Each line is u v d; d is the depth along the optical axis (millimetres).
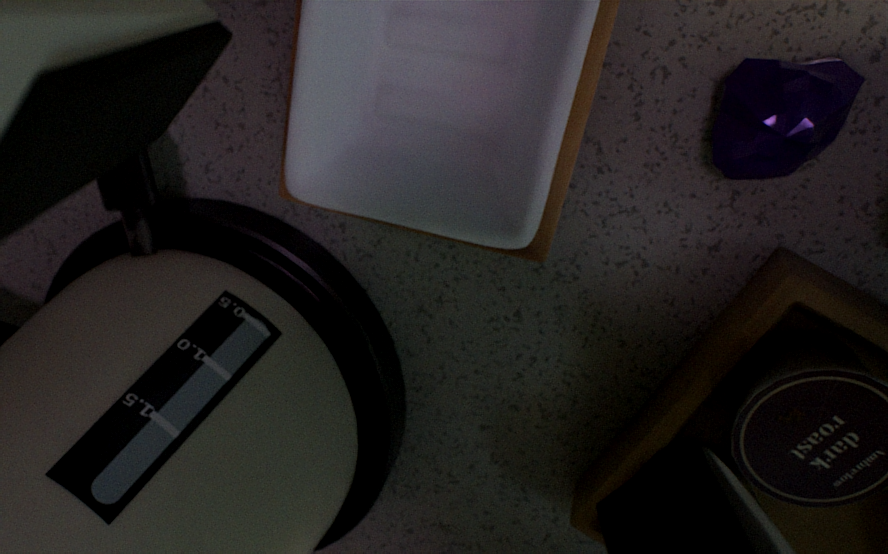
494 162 273
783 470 255
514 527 365
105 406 252
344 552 413
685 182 273
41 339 282
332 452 313
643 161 276
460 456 359
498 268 314
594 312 306
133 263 323
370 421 353
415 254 325
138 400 256
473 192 269
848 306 245
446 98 270
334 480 317
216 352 283
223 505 257
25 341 286
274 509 278
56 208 387
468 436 353
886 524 292
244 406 278
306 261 323
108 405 252
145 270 315
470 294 323
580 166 285
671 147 270
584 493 322
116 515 229
